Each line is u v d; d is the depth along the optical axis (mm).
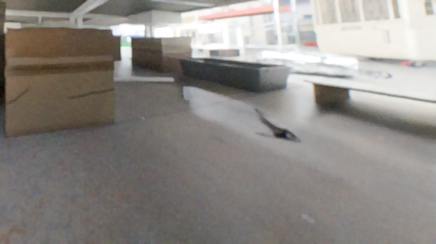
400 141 430
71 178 323
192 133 473
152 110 628
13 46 480
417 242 218
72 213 258
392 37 1542
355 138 444
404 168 341
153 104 686
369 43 1698
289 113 594
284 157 375
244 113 597
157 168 346
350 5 1846
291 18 6080
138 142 434
